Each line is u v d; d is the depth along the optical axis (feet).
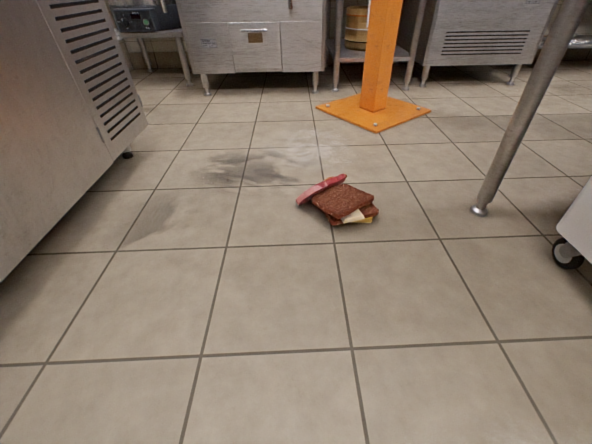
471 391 1.744
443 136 4.484
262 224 2.932
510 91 6.161
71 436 1.590
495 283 2.350
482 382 1.782
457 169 3.724
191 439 1.575
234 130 4.726
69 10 2.649
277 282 2.376
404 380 1.795
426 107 5.465
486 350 1.933
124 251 2.660
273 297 2.266
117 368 1.864
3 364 1.890
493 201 3.195
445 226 2.886
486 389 1.752
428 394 1.734
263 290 2.317
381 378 1.805
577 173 3.625
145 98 6.011
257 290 2.318
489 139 4.389
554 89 6.240
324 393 1.743
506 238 2.748
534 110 2.320
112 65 3.252
